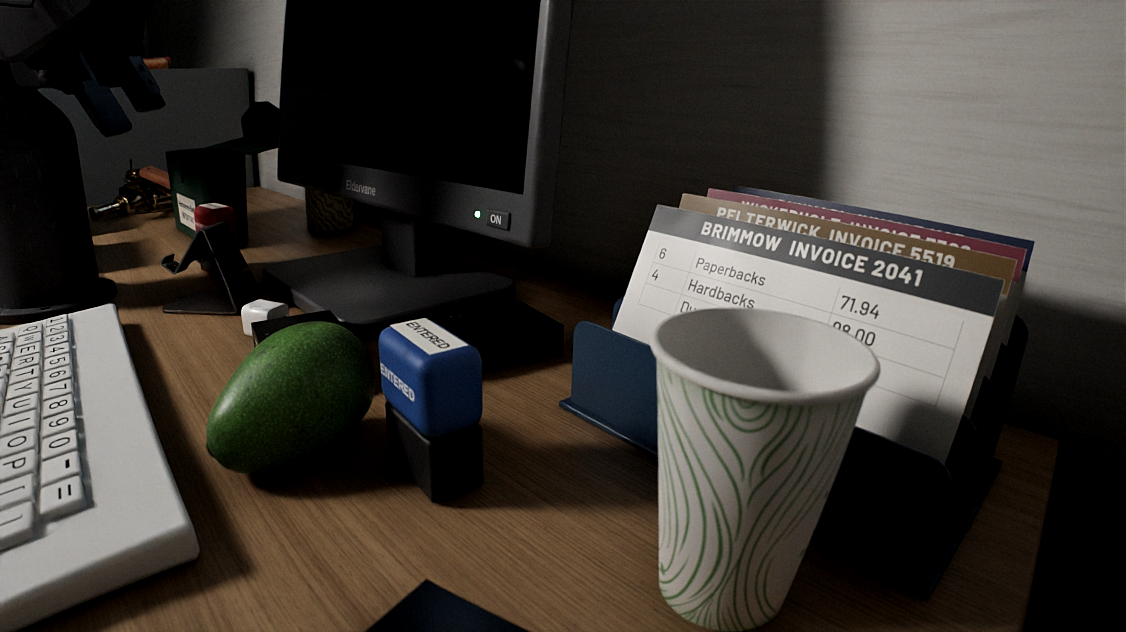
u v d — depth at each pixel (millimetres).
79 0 351
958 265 271
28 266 478
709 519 196
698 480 194
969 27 352
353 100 566
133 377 346
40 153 466
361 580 233
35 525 218
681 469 200
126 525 220
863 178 429
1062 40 318
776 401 169
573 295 613
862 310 279
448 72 451
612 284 633
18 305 483
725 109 501
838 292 289
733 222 340
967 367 240
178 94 1199
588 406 374
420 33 474
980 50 351
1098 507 347
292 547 247
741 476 184
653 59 542
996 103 351
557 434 355
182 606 208
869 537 245
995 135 356
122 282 606
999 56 344
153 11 2133
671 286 359
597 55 587
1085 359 340
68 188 495
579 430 360
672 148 548
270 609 212
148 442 278
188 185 763
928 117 385
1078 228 331
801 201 395
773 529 191
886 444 234
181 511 232
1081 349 341
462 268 637
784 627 214
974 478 295
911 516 229
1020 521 269
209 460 305
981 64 352
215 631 199
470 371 275
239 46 1371
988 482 296
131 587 214
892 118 403
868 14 398
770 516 188
